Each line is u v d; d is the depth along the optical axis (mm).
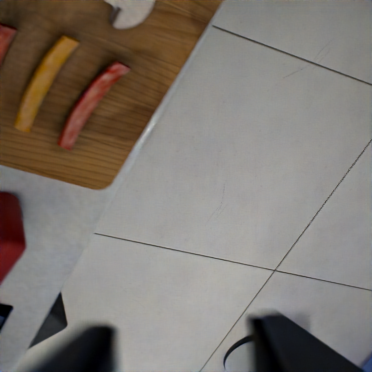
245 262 2179
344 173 2059
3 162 599
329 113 1917
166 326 2265
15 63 549
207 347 2375
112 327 131
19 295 723
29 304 733
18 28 533
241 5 1667
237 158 1933
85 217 684
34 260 700
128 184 1896
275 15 1704
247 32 1713
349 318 2466
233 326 2345
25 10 526
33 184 647
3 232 604
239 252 2147
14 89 562
